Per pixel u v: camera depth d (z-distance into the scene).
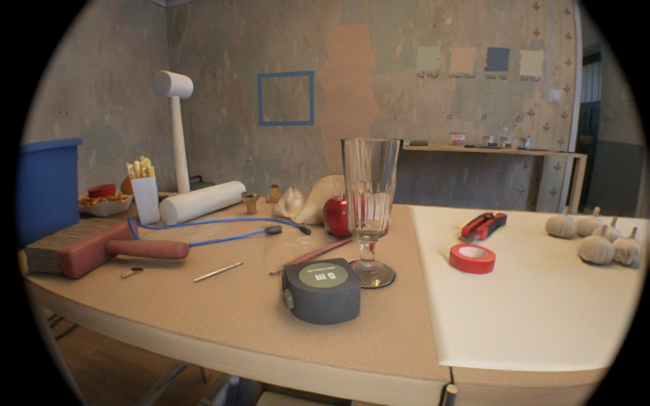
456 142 1.942
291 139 2.405
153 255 0.386
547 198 2.078
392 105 2.163
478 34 1.900
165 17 2.340
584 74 3.132
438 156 2.186
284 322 0.280
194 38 2.354
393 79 2.112
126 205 0.667
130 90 2.098
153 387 0.755
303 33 2.160
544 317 0.274
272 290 0.338
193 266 0.395
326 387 0.236
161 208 0.561
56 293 0.303
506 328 0.263
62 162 0.458
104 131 1.911
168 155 2.593
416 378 0.214
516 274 0.368
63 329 1.197
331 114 2.279
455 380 0.207
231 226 0.568
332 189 0.618
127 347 1.154
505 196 2.148
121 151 2.078
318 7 2.085
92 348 1.114
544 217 0.624
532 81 1.898
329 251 0.449
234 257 0.427
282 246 0.468
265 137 2.451
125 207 0.670
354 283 0.282
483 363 0.221
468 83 2.004
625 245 0.366
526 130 1.994
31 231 0.422
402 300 0.317
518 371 0.209
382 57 2.087
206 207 0.622
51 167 0.435
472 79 1.991
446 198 2.254
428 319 0.283
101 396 0.873
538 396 0.196
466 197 2.218
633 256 0.354
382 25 2.026
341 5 2.047
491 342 0.245
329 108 2.270
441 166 2.200
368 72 2.137
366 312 0.296
